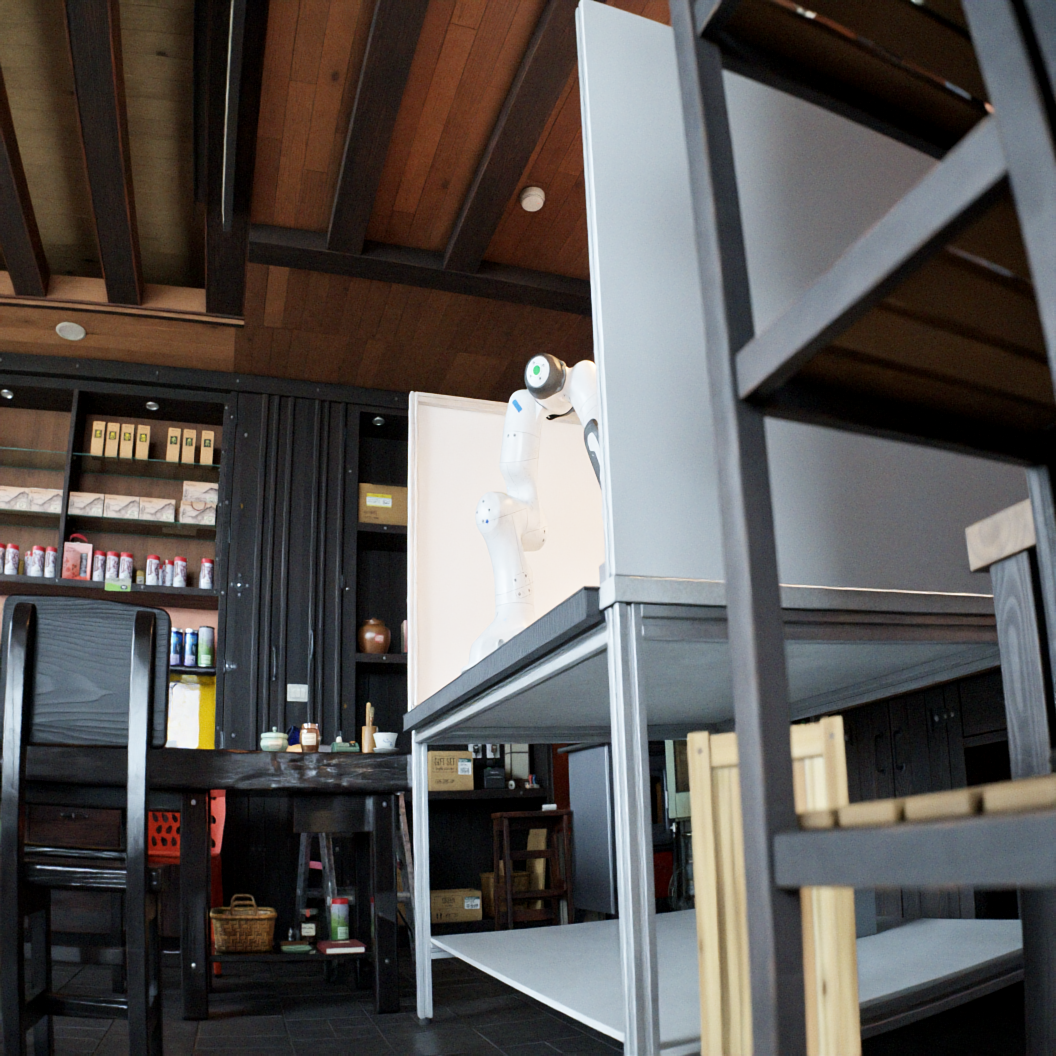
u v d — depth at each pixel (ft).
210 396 15.423
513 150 10.395
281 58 9.007
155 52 9.968
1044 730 3.145
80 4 7.862
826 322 1.981
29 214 11.088
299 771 9.272
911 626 5.282
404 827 12.656
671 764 12.579
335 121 10.029
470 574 10.185
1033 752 3.190
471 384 16.630
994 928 5.948
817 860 1.910
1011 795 1.500
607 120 5.126
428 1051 7.571
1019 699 3.284
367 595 16.802
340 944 9.602
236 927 9.186
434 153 10.725
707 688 7.748
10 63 9.512
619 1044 7.560
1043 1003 2.986
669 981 5.827
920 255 1.716
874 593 5.130
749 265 5.296
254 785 9.062
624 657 4.430
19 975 5.053
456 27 8.884
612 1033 4.572
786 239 5.481
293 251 11.904
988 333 2.334
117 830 12.661
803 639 4.887
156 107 10.851
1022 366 2.447
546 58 9.052
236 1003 9.457
